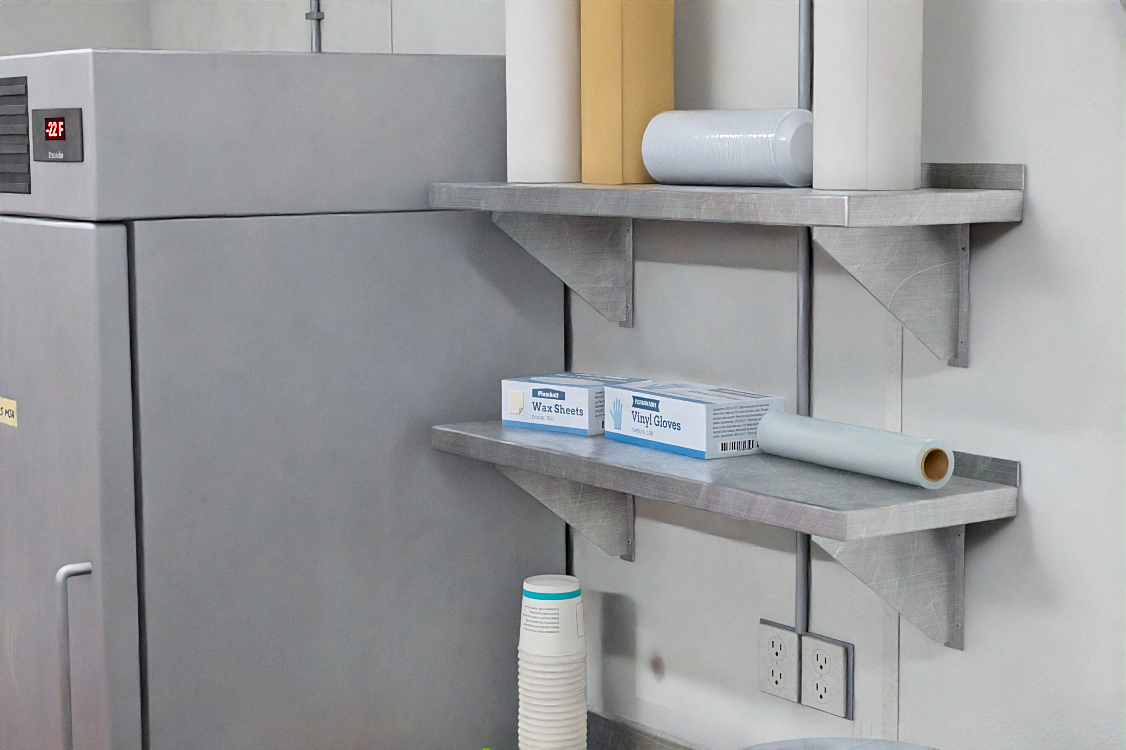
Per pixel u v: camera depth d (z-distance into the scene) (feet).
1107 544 7.730
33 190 9.526
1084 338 7.752
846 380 8.821
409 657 10.054
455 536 10.141
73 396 9.279
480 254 10.081
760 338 9.257
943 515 7.838
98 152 8.954
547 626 9.885
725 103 9.342
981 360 8.183
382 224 9.764
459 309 10.041
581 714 9.992
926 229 8.104
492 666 10.329
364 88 9.648
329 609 9.784
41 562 9.739
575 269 9.839
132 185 9.053
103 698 9.238
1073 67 7.706
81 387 9.197
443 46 11.223
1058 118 7.781
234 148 9.308
